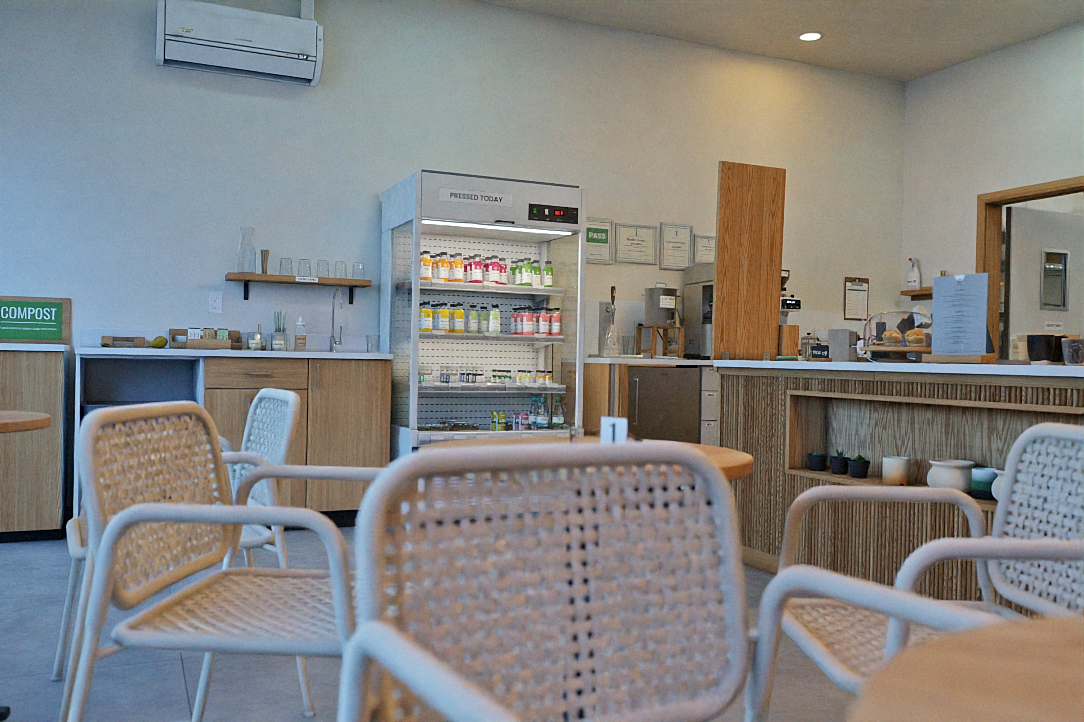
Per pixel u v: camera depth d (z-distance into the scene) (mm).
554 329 5307
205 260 5000
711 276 5906
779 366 3911
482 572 1017
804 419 3922
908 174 7000
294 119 5181
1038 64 6010
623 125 6043
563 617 1061
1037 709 449
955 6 5545
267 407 2651
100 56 4775
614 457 1121
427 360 5365
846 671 1376
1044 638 567
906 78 6954
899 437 3602
